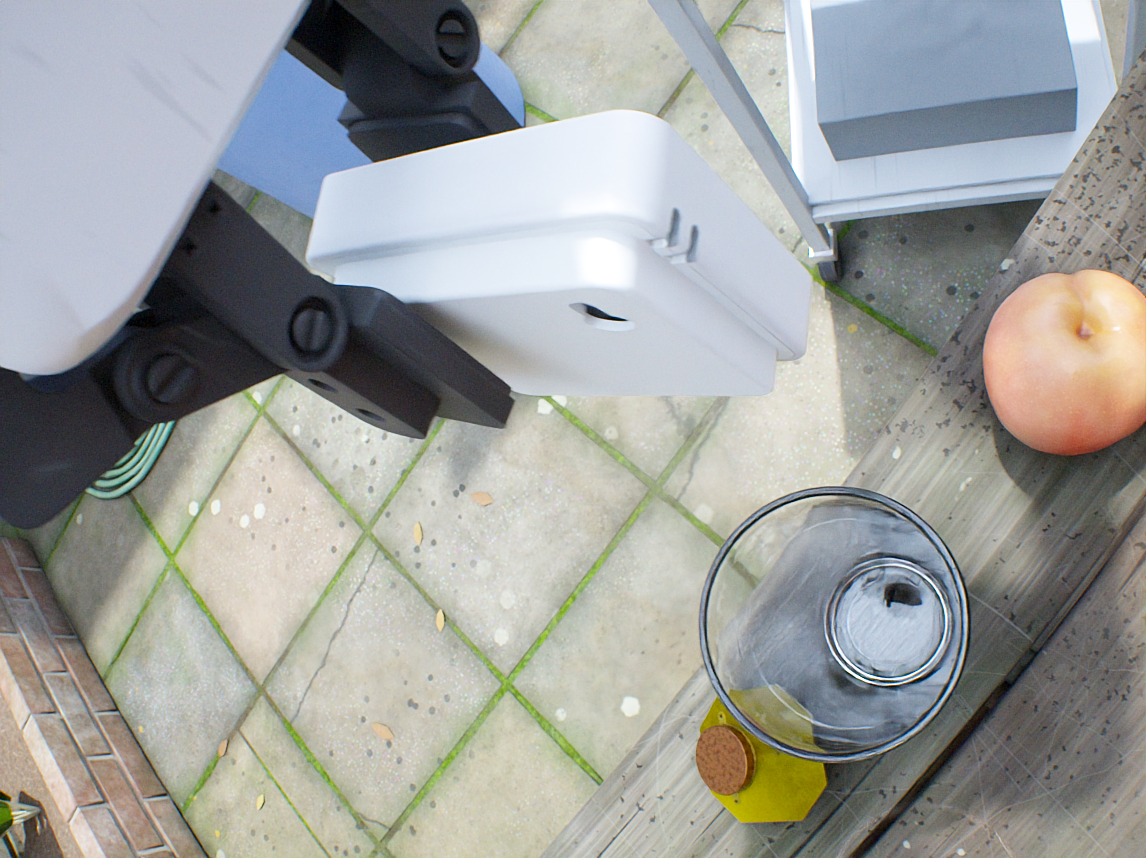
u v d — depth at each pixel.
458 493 1.538
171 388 0.110
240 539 1.773
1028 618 0.379
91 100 0.083
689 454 1.353
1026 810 0.362
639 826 0.446
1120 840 0.340
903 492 0.416
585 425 1.448
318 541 1.671
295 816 1.585
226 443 1.845
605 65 1.560
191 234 0.104
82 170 0.084
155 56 0.088
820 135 1.109
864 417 1.238
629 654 1.339
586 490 1.424
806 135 1.118
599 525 1.402
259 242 0.113
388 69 0.137
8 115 0.076
